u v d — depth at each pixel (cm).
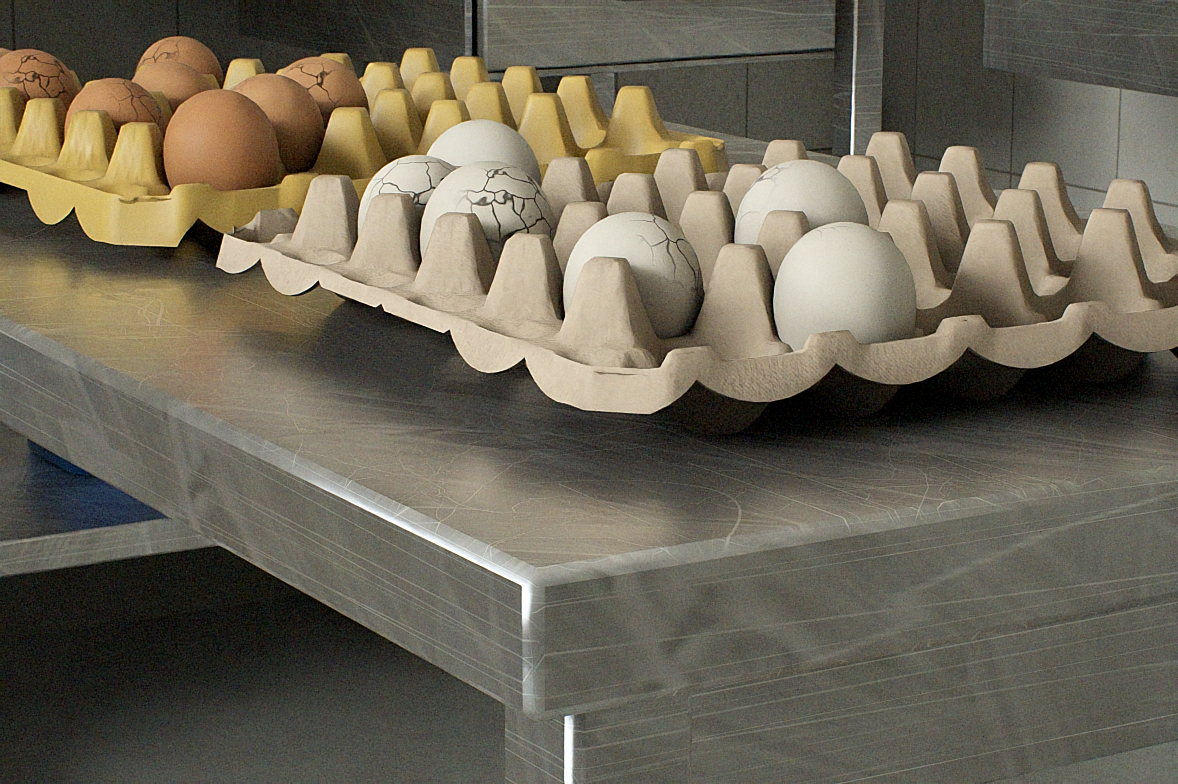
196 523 90.3
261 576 363.5
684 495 80.1
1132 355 92.7
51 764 306.2
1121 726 89.4
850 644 78.2
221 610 360.0
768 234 95.3
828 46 314.7
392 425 88.1
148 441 92.9
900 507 78.9
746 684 81.7
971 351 88.3
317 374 95.0
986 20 309.2
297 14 326.2
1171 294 97.9
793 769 83.2
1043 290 99.1
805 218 95.8
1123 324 91.0
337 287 97.2
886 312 87.0
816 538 77.1
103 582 352.6
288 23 328.4
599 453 84.7
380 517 79.4
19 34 334.9
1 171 123.1
